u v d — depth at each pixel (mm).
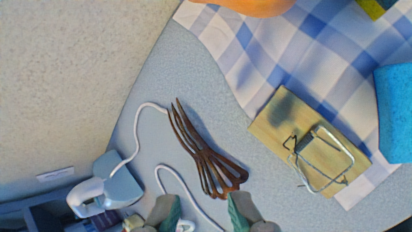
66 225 1168
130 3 152
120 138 310
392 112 52
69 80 174
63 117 211
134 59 224
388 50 64
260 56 130
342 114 92
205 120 173
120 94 266
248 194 77
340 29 87
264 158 136
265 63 128
